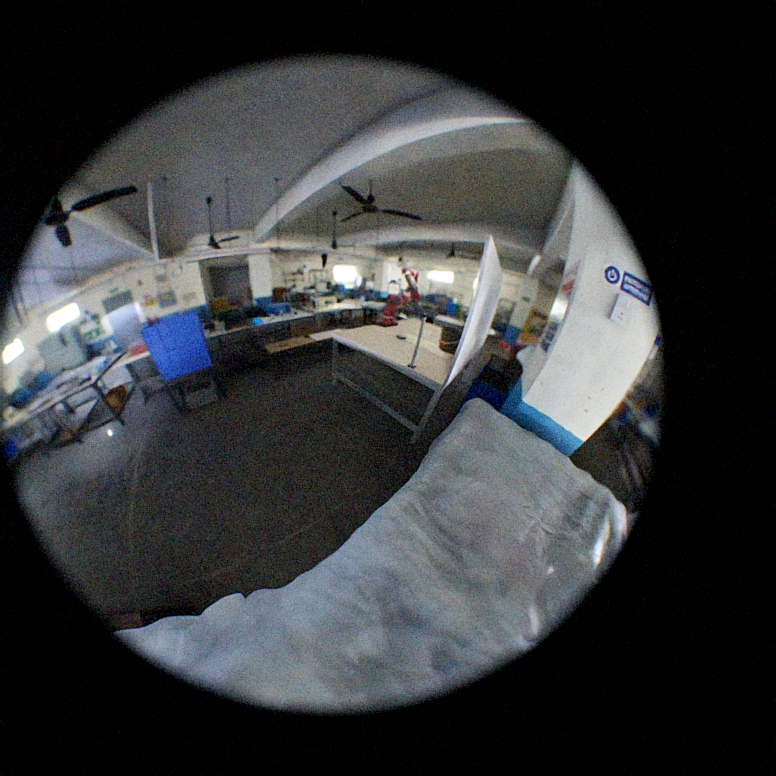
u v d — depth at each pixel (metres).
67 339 1.822
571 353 0.386
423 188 1.475
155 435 1.396
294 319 2.481
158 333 1.190
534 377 0.613
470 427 0.642
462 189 1.186
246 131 0.522
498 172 0.595
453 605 0.145
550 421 0.533
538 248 1.271
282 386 2.258
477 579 0.184
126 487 0.837
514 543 0.219
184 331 1.357
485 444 0.537
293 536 0.859
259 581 0.595
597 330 0.241
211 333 1.911
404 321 2.547
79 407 1.491
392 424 1.707
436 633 0.097
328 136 0.726
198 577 0.520
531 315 4.385
